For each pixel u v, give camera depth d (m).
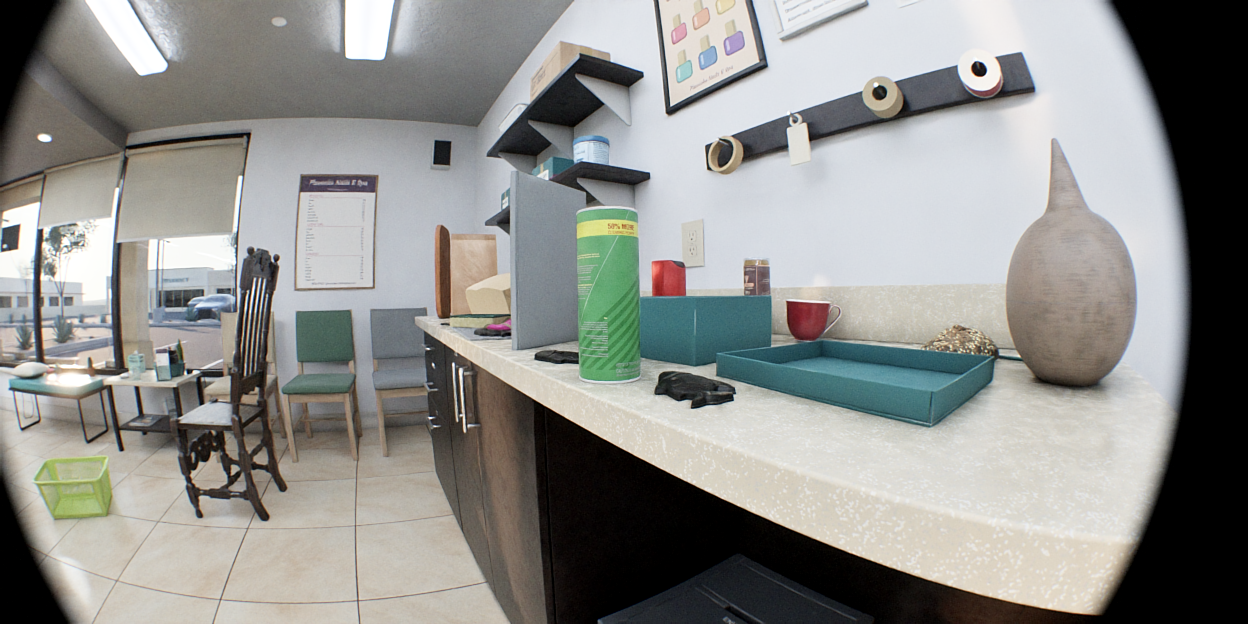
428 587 1.095
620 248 0.405
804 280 0.760
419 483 1.926
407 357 2.742
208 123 2.025
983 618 0.281
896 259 0.576
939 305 0.491
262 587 0.847
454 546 1.376
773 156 0.806
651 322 0.552
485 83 2.416
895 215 0.571
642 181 1.227
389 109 2.613
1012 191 0.363
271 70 1.710
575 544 0.640
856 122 0.600
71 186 1.276
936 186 0.491
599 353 0.407
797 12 0.670
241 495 1.220
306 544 1.188
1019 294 0.223
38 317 1.088
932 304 0.503
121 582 0.446
